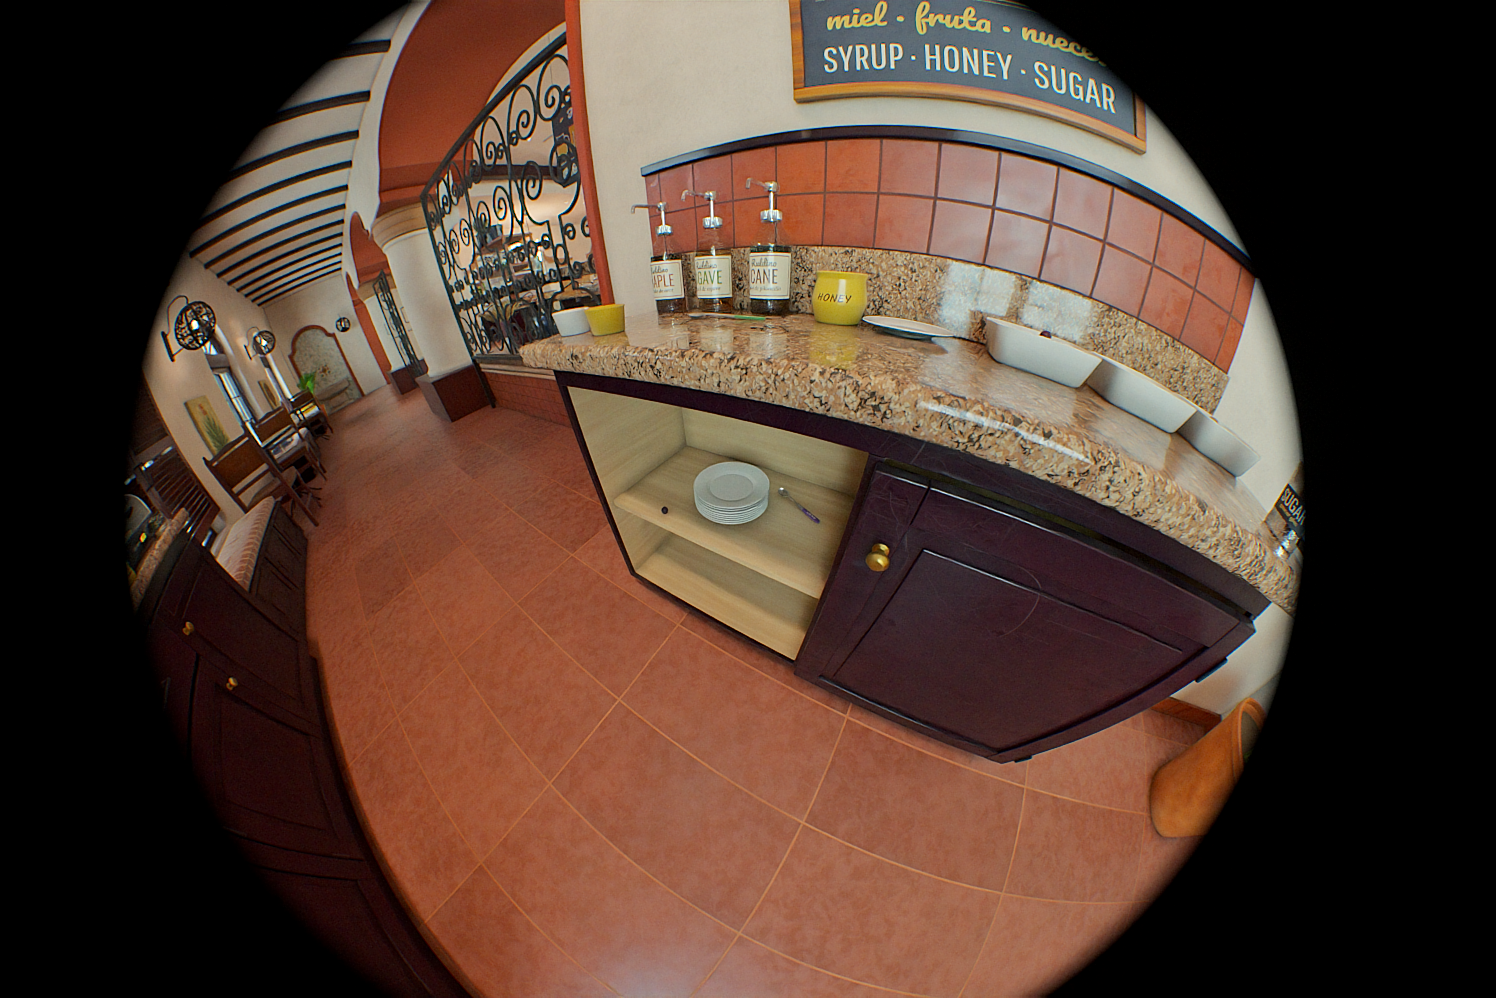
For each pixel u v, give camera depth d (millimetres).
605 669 897
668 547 1133
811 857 501
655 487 879
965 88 184
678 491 860
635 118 465
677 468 951
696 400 427
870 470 344
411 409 3450
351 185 1363
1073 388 283
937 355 330
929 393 226
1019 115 173
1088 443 165
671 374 359
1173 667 170
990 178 274
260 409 1817
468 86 830
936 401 223
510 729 734
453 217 1448
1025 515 249
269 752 255
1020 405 210
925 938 288
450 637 954
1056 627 277
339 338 4536
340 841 264
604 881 461
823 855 501
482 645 940
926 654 445
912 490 304
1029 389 251
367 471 2094
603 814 587
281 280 2220
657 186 565
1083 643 259
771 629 867
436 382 2425
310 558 1245
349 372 5160
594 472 752
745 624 884
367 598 1058
